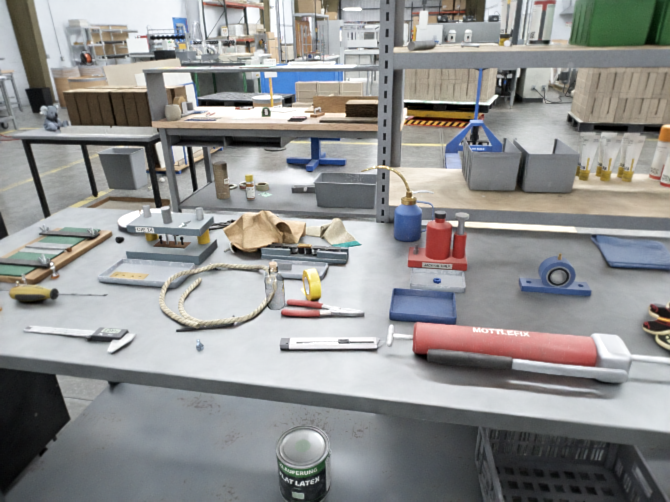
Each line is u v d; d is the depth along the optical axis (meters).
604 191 1.487
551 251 1.205
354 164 5.604
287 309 0.954
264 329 0.911
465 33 10.403
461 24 10.469
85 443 1.526
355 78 14.754
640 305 0.962
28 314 0.978
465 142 1.632
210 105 8.429
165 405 1.677
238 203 3.764
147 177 5.265
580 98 7.295
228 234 1.273
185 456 1.471
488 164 1.484
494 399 0.725
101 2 13.722
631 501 1.265
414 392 0.743
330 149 6.360
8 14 10.750
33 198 4.647
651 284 1.040
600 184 1.555
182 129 3.486
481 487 1.324
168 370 0.804
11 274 1.101
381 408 0.741
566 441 1.494
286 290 1.048
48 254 1.200
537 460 1.410
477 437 1.395
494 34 10.429
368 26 14.583
